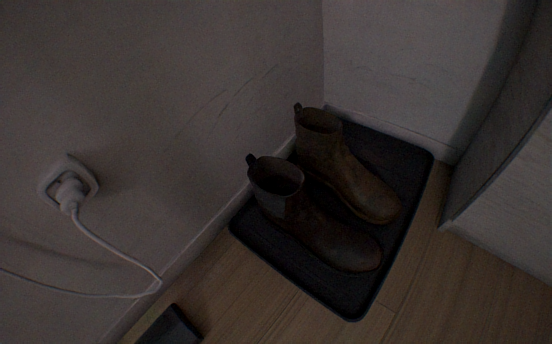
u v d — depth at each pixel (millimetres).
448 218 381
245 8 318
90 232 177
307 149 476
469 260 364
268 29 379
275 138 565
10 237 176
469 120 413
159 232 387
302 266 435
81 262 273
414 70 435
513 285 298
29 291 208
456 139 469
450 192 450
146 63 247
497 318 274
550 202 185
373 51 471
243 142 472
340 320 361
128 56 225
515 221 248
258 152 532
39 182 181
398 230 441
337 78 600
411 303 349
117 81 229
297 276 426
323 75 620
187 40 275
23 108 155
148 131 292
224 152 439
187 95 317
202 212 463
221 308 413
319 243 396
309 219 388
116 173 277
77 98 200
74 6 152
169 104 300
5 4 98
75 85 192
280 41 418
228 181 489
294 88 533
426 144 533
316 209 397
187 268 482
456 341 280
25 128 164
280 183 451
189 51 285
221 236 521
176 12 242
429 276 371
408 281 376
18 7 109
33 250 206
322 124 489
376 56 475
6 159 155
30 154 177
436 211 452
